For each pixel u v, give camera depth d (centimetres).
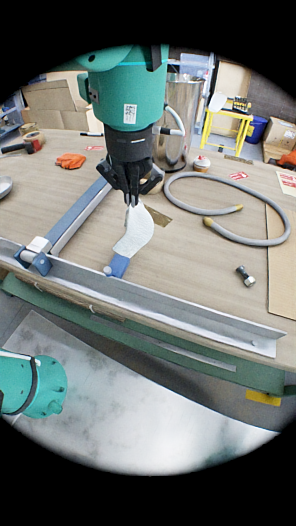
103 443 37.5
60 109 193.3
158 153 67.5
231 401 93.5
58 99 183.0
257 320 40.3
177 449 37.1
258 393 95.1
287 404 90.2
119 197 64.5
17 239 52.9
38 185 69.0
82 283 44.5
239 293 44.1
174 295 43.6
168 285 45.1
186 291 44.3
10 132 287.9
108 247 51.6
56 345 50.4
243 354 36.4
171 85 48.2
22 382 29.6
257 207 63.1
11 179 65.5
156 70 17.8
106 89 18.7
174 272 47.3
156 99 20.9
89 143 90.7
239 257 50.4
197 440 38.2
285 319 40.3
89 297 43.0
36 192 66.3
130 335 97.1
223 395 95.4
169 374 102.0
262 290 44.6
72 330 115.0
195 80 58.9
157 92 20.2
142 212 42.6
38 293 109.5
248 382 84.0
